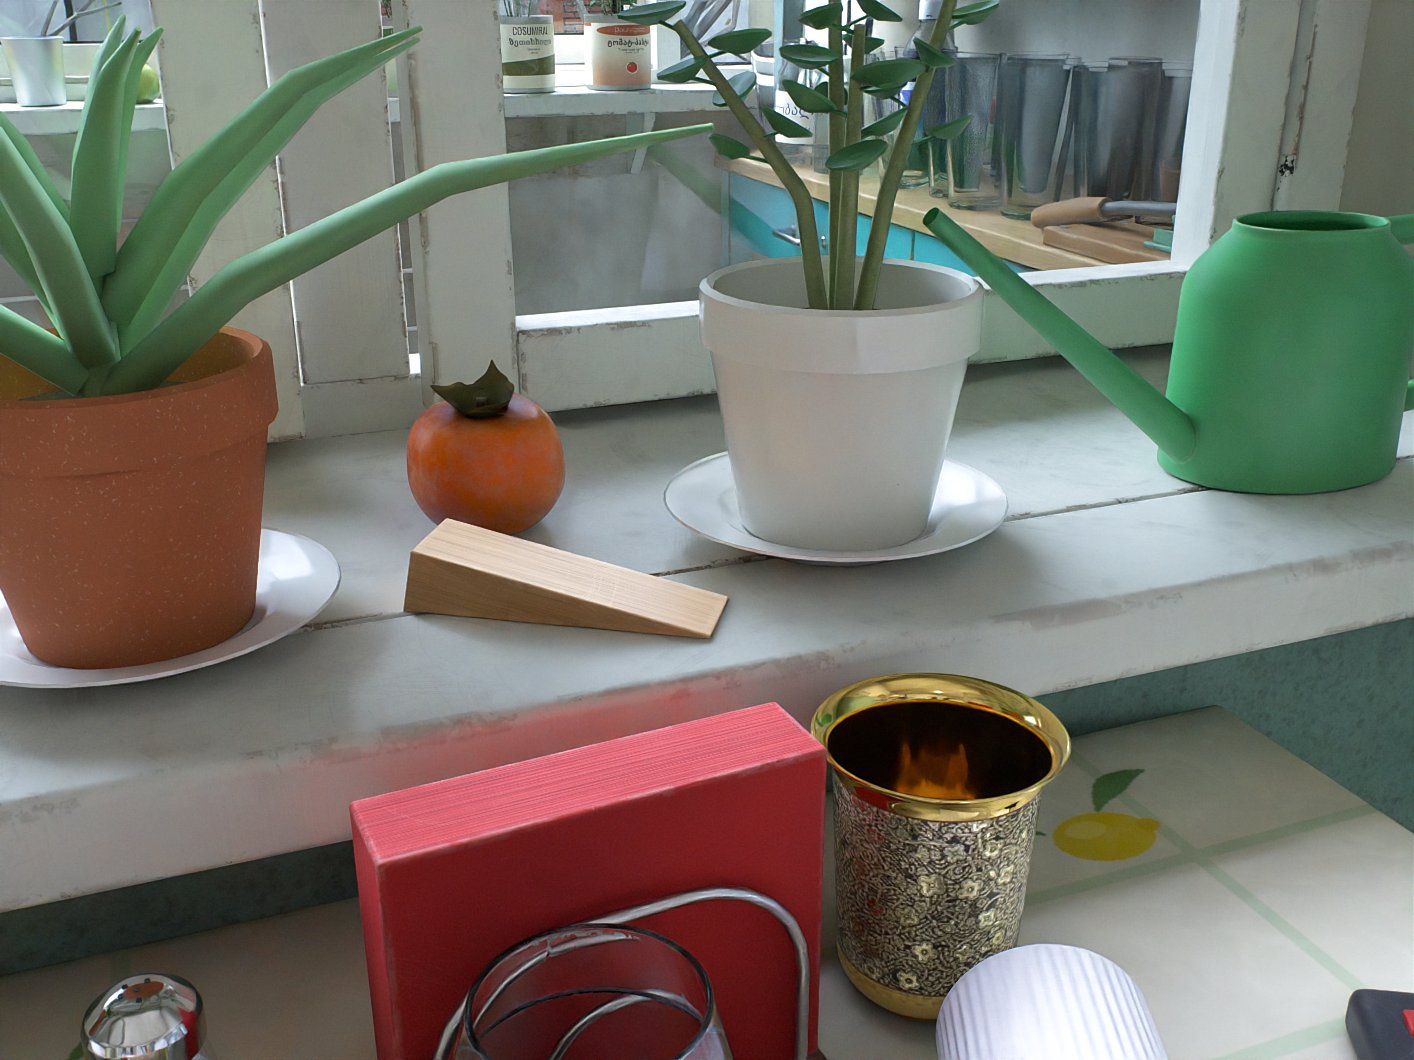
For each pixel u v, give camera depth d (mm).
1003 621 565
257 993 535
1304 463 691
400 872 399
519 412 635
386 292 775
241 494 514
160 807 456
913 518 618
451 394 640
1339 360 674
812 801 459
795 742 458
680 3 578
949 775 546
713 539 596
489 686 511
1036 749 510
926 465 607
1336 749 819
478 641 546
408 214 434
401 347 789
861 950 509
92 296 473
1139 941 564
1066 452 762
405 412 802
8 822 439
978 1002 442
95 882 456
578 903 430
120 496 476
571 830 420
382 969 416
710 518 631
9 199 404
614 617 551
